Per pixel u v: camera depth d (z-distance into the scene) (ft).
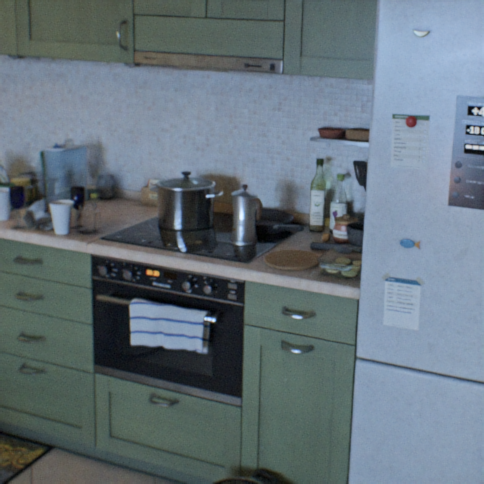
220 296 6.633
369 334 5.929
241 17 6.919
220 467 7.002
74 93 9.112
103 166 9.168
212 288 6.577
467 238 5.496
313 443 6.619
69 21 7.624
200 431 7.035
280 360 6.573
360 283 6.219
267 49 6.896
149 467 7.564
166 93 8.655
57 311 7.337
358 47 6.608
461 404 5.767
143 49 7.359
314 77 7.981
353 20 6.577
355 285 6.156
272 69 6.883
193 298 6.739
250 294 6.520
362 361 6.017
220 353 6.752
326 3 6.633
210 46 7.095
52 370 7.511
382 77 5.488
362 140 7.541
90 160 9.220
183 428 7.099
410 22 5.337
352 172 8.034
